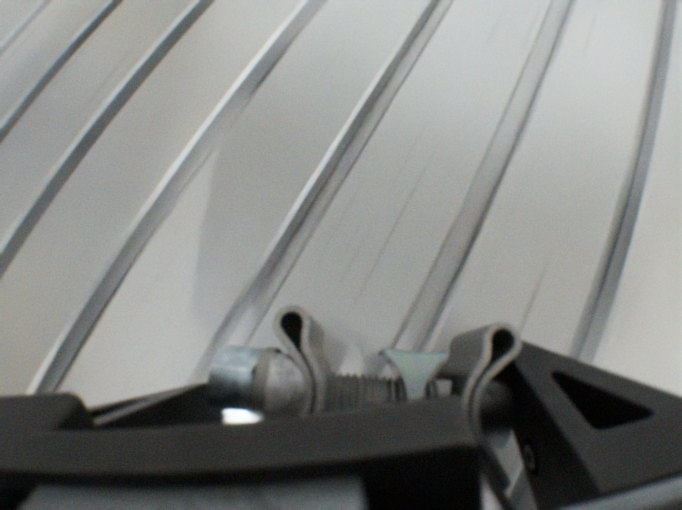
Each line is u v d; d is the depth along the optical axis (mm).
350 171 129
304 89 141
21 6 175
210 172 132
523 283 114
